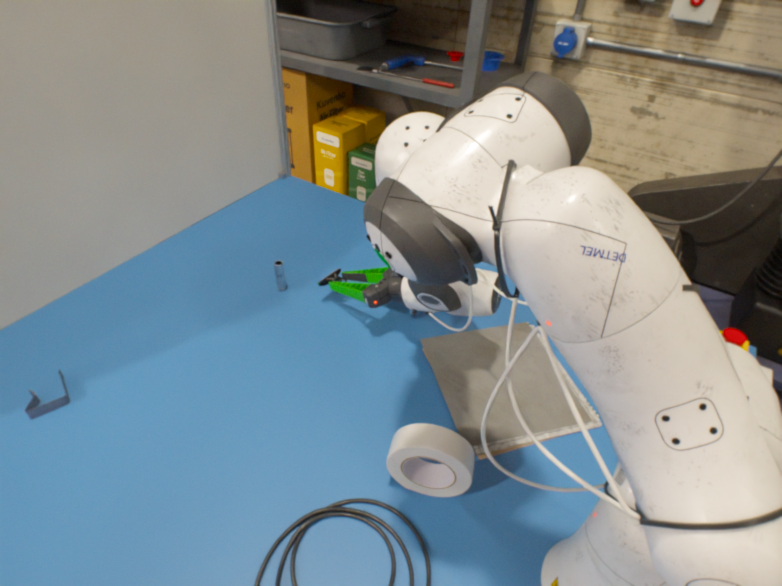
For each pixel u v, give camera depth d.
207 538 0.680
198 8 1.071
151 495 0.724
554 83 0.397
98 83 0.954
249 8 1.184
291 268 1.160
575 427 0.838
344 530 0.696
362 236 1.276
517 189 0.367
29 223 0.943
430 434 0.680
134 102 1.030
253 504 0.720
